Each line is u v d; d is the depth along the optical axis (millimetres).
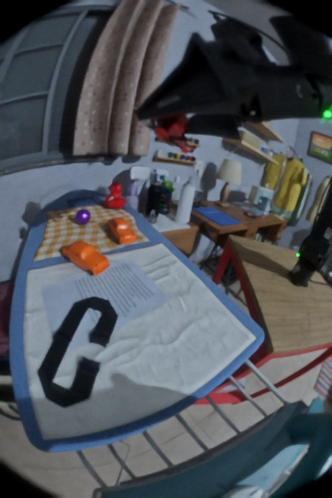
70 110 575
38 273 234
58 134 624
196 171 1137
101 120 546
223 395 617
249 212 1230
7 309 475
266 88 65
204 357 174
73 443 60
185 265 330
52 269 251
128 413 107
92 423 88
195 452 404
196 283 287
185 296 258
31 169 568
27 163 548
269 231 1479
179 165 1047
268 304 287
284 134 1453
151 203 817
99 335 172
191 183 758
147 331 196
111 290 242
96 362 145
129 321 203
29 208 663
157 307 232
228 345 190
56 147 659
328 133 1137
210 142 1055
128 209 547
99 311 206
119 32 234
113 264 294
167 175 930
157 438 476
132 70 433
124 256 321
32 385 95
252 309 306
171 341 189
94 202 567
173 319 218
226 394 622
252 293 320
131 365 154
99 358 153
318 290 344
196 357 173
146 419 105
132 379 140
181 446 440
